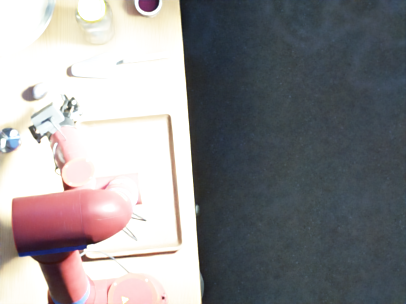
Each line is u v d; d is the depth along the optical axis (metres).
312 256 3.694
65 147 2.558
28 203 2.202
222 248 3.701
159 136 2.830
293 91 3.799
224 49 3.829
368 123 3.776
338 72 3.810
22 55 2.876
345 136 3.768
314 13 3.850
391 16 3.845
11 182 2.815
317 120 3.779
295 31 3.838
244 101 3.794
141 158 2.819
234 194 3.735
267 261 3.692
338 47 3.826
